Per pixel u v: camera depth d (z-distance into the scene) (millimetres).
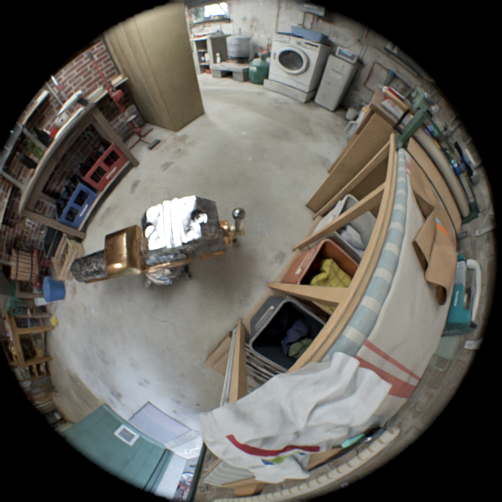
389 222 192
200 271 1052
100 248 1090
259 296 1020
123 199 1167
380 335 133
